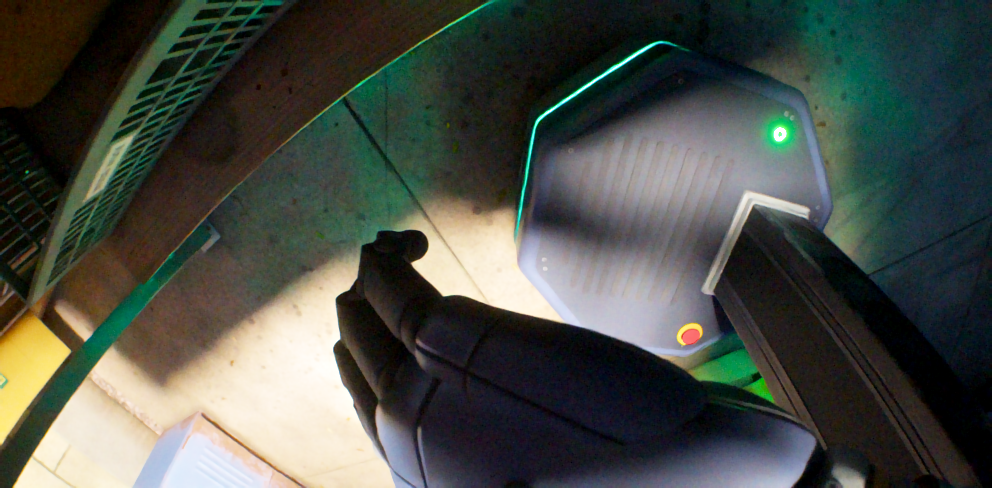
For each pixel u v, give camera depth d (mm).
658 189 528
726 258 576
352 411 1227
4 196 475
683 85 437
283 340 1035
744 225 534
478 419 85
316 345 1047
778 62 602
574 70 641
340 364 142
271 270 891
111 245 559
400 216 819
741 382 996
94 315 965
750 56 602
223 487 1197
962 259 855
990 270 871
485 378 82
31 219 539
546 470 78
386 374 102
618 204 544
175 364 1103
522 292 946
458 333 85
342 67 428
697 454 67
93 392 1168
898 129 649
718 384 80
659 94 446
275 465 1469
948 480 206
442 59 626
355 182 767
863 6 502
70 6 236
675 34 590
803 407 391
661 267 607
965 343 1098
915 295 948
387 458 112
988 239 804
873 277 910
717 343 1057
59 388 421
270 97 442
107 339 525
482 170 761
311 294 939
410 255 144
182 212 534
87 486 1021
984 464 189
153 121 345
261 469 1380
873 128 657
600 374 76
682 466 67
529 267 610
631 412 72
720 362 1076
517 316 88
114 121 260
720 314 669
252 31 363
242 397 1198
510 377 80
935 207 759
